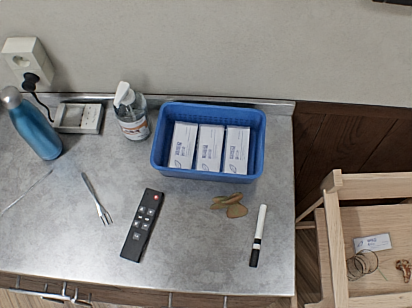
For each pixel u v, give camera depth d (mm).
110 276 825
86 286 975
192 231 867
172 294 915
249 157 938
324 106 958
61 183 920
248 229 866
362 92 898
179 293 920
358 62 803
